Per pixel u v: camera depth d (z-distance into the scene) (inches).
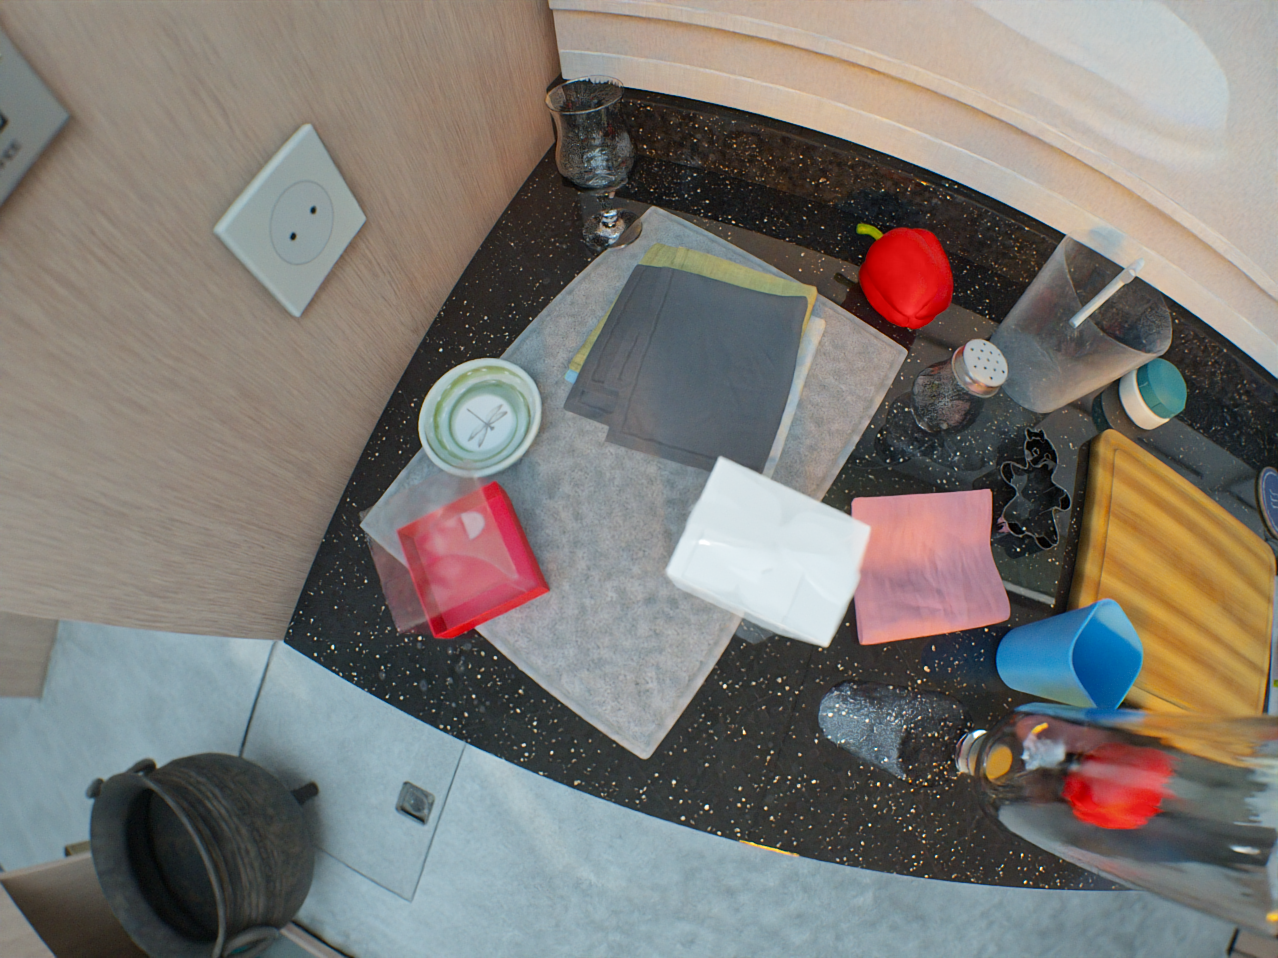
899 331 16.70
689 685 13.17
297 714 44.36
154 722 42.68
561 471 14.95
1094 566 13.41
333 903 38.05
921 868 11.48
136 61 4.32
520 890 39.76
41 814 35.91
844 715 13.00
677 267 16.65
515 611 13.74
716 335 15.57
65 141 3.89
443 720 12.94
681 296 16.02
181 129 5.84
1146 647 12.50
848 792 12.32
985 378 12.29
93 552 6.71
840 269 17.49
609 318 16.20
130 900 21.95
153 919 22.27
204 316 8.16
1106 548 13.58
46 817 35.93
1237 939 28.28
